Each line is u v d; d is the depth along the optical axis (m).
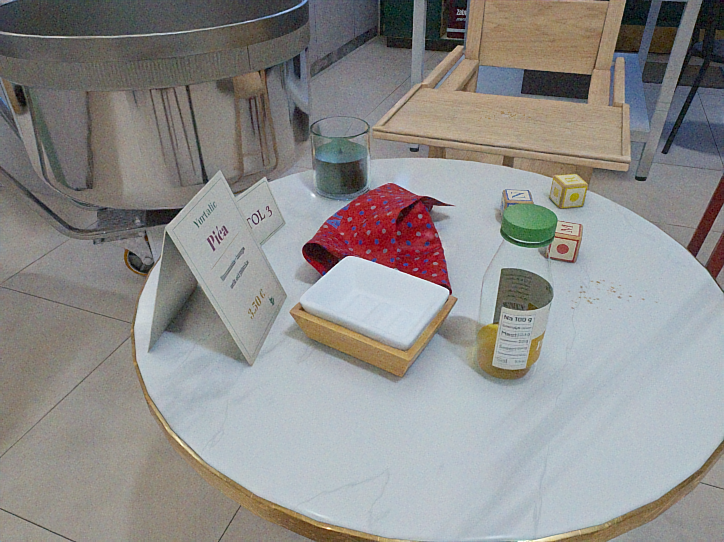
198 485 1.241
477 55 1.337
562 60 1.286
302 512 0.381
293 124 1.502
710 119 3.063
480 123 0.943
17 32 1.556
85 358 1.583
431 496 0.388
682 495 0.405
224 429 0.438
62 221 1.613
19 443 1.344
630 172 2.527
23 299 1.815
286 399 0.463
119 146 1.283
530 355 0.453
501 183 0.787
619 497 0.385
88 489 1.238
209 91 1.269
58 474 1.271
